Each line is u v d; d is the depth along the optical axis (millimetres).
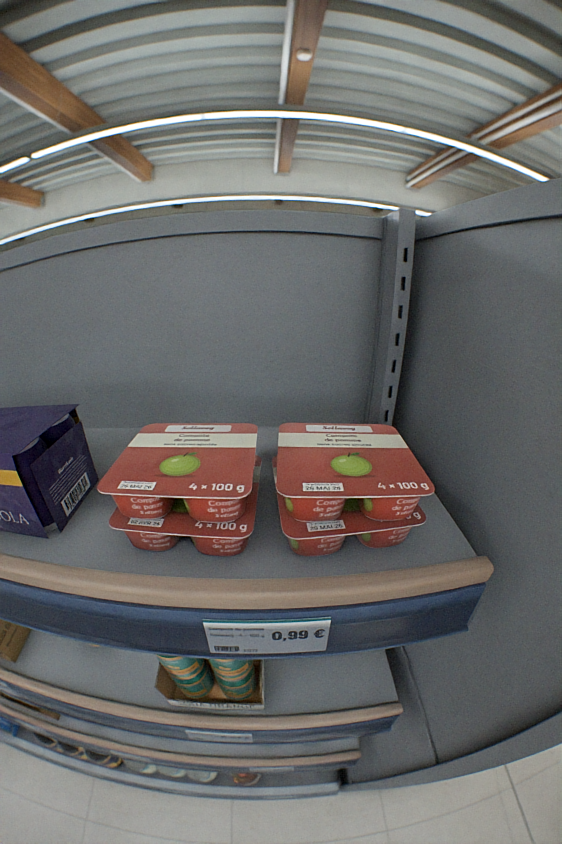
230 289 535
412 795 658
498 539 304
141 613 249
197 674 386
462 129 2140
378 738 549
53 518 293
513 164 1602
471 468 368
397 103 1987
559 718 135
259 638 262
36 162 2421
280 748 576
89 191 3629
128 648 260
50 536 297
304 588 251
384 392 558
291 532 277
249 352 593
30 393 596
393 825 551
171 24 947
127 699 402
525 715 187
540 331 238
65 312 524
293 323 571
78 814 484
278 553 305
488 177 3225
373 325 578
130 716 368
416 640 277
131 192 3749
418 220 440
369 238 500
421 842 462
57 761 602
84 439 370
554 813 385
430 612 270
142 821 536
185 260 504
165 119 1452
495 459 320
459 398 396
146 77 1539
